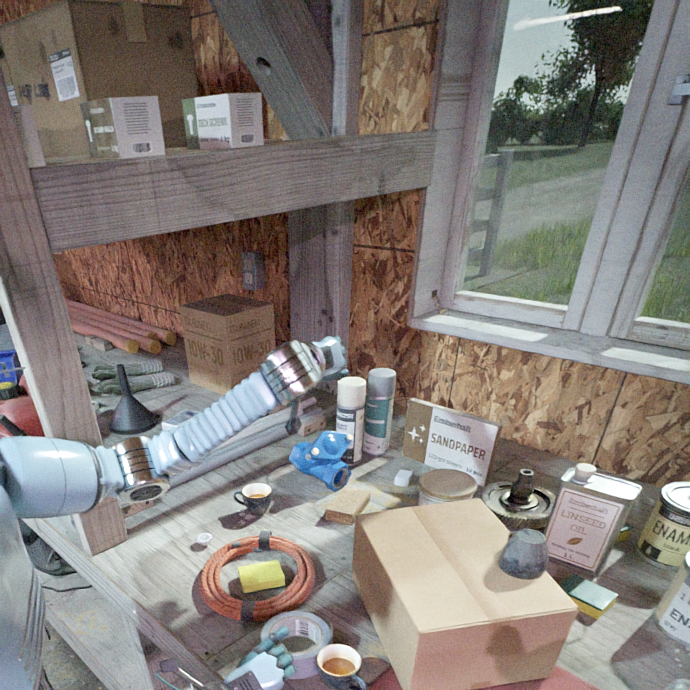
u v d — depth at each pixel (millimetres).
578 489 929
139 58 1191
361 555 935
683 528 942
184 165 884
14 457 780
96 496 877
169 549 1131
